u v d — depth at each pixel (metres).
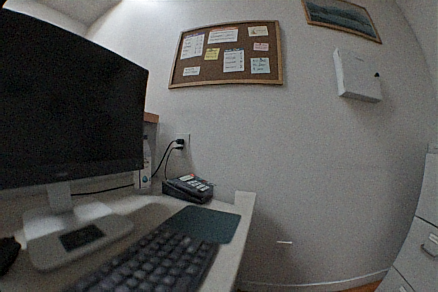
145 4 0.888
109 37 1.013
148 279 0.128
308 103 0.611
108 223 0.231
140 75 0.392
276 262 0.654
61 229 0.141
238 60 0.676
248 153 0.685
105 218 0.245
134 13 0.922
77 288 0.059
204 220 0.352
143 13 0.882
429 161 0.246
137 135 0.405
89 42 0.194
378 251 0.480
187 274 0.159
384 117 0.497
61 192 0.193
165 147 0.793
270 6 0.624
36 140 0.120
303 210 0.624
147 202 0.413
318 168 0.607
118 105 0.328
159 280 0.133
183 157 0.766
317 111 0.602
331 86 0.577
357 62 0.465
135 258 0.160
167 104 0.787
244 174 0.691
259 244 0.677
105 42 1.029
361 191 0.545
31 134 0.107
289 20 0.604
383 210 0.496
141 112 0.416
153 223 0.303
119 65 0.306
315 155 0.610
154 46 0.822
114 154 0.323
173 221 0.325
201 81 0.726
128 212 0.324
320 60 0.582
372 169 0.528
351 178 0.562
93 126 0.259
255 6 0.646
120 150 0.343
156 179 0.694
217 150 0.720
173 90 0.777
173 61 0.761
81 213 0.224
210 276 0.173
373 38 0.451
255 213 0.681
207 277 0.170
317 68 0.589
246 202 0.508
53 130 0.158
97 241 0.166
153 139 0.725
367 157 0.537
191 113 0.750
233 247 0.254
